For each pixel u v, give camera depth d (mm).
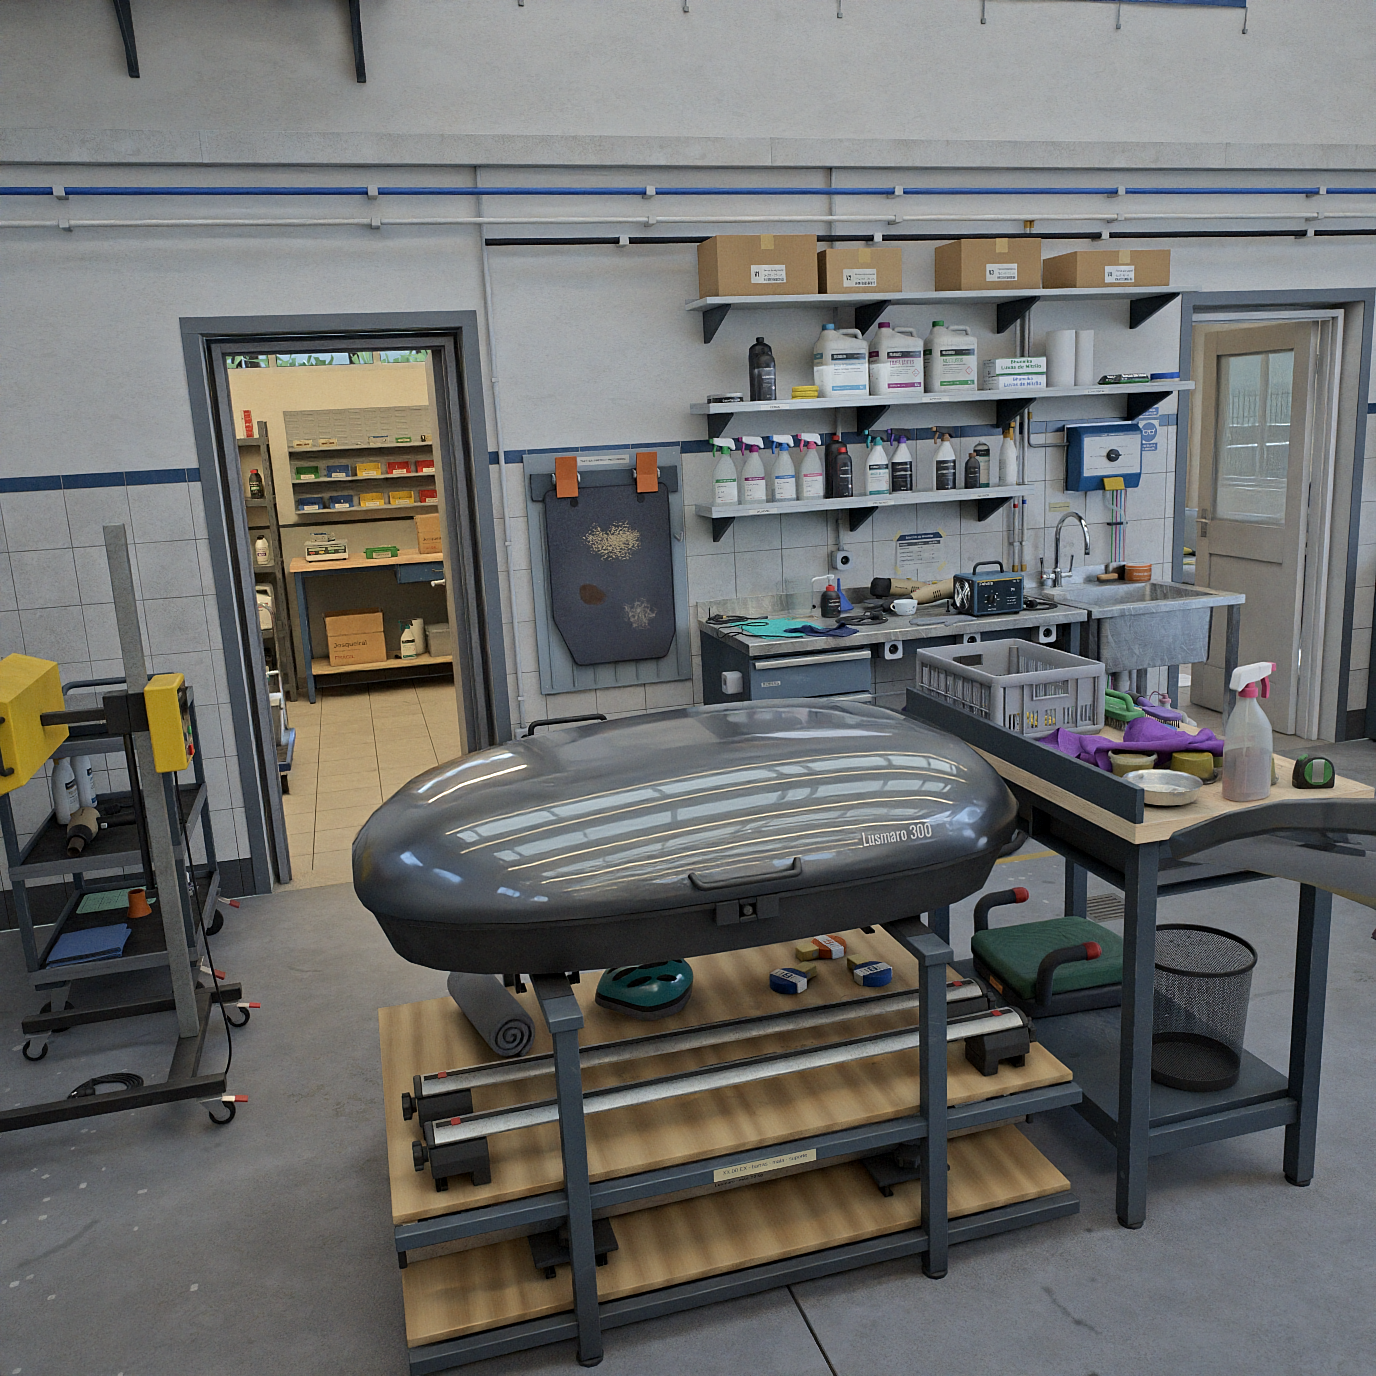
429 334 4592
